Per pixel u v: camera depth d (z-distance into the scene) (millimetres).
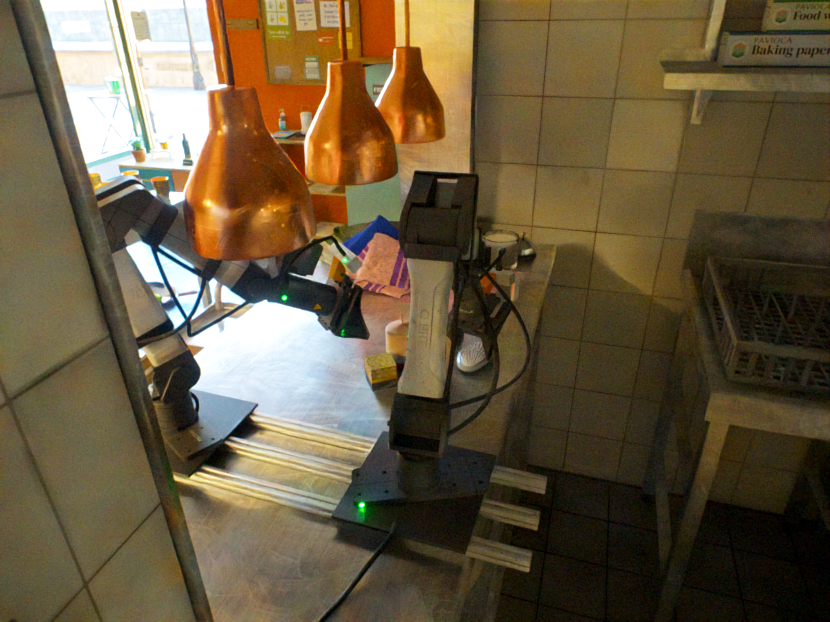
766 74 1268
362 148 1031
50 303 446
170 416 964
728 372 1277
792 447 1966
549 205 1847
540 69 1677
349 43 3964
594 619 1756
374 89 4042
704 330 1442
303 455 945
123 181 832
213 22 4205
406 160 1804
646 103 1633
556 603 1805
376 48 3937
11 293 414
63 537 487
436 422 804
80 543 505
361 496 842
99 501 520
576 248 1883
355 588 751
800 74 1250
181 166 4851
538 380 2154
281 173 754
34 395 443
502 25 1655
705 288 1657
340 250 1020
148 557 594
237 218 729
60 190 441
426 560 787
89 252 473
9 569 442
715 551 1963
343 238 1710
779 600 1800
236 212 726
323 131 1037
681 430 1655
